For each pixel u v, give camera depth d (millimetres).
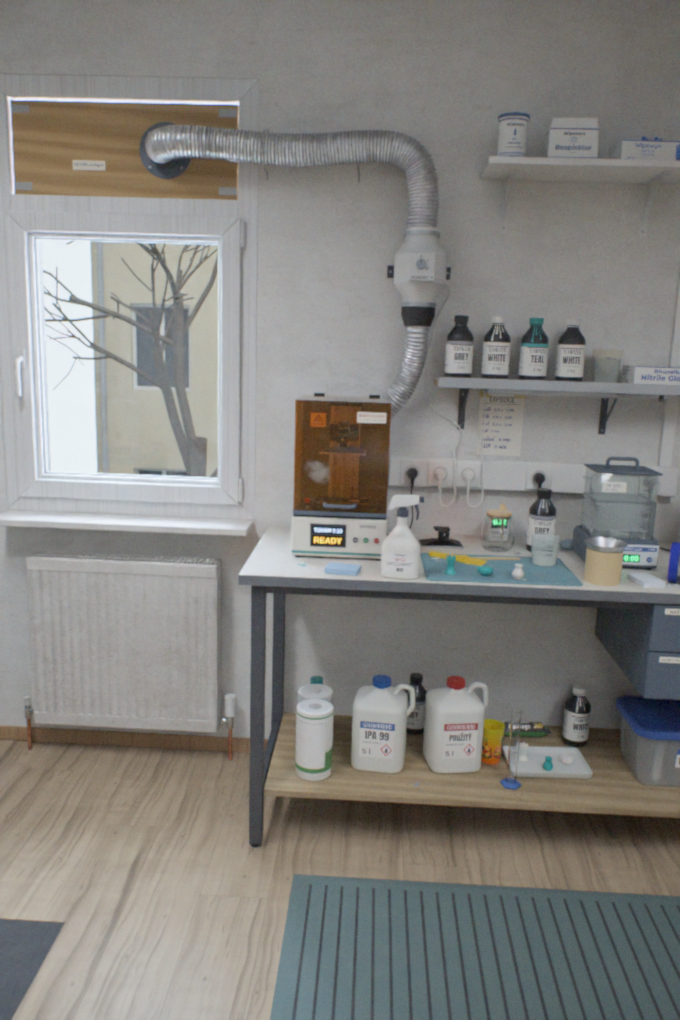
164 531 2724
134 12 2544
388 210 2628
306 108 2578
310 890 2265
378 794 2425
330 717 2470
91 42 2567
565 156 2419
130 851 2420
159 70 2575
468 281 2661
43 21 2561
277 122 2590
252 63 2558
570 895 2280
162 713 2898
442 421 2757
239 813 2634
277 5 2521
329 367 2738
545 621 2883
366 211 2632
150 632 2836
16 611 2967
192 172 2651
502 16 2499
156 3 2536
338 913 2178
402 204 2622
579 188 2588
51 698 2903
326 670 2958
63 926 2103
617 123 2545
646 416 2723
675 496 2772
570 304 2661
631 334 2672
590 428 2739
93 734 3040
